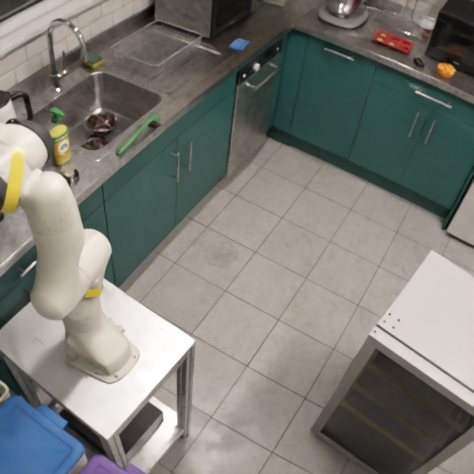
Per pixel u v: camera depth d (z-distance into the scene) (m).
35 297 1.145
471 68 2.507
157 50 2.377
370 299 2.691
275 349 2.458
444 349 1.537
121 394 1.397
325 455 2.135
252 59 2.456
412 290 1.675
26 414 1.264
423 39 2.714
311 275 2.759
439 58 2.573
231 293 2.642
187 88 2.179
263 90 2.846
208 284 2.664
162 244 2.802
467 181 2.762
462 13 2.429
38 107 2.028
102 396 1.387
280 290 2.680
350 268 2.812
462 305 1.651
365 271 2.807
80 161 1.844
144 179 2.178
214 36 2.502
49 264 1.120
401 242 2.967
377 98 2.769
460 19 2.375
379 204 3.150
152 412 1.947
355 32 2.690
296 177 3.232
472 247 2.996
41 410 1.277
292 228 2.959
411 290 1.674
